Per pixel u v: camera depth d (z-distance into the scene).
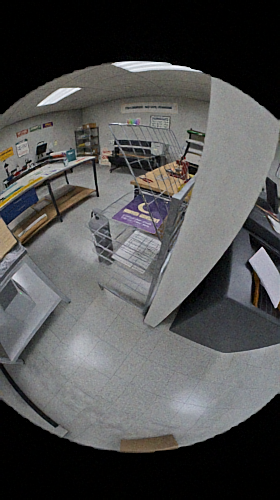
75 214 2.271
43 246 1.790
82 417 0.521
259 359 0.816
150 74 0.614
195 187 0.220
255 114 0.050
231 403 0.533
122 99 2.121
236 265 0.515
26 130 1.775
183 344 1.097
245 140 0.102
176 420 0.536
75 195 2.409
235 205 0.195
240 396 0.560
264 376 0.619
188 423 0.479
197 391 0.753
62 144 3.342
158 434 0.410
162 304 0.681
